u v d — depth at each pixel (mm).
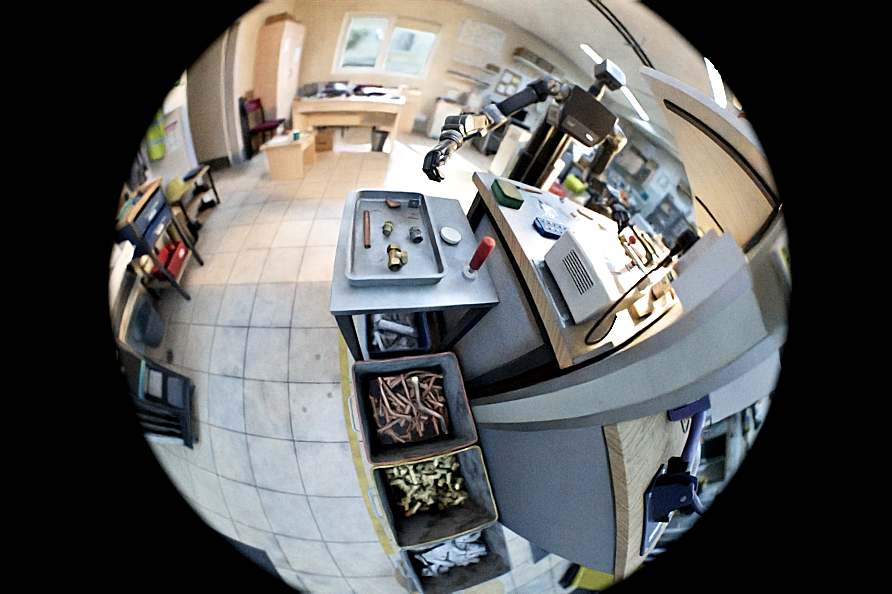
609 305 274
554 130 764
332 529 365
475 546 322
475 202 629
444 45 1807
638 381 170
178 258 493
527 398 374
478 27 1498
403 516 432
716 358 74
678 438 187
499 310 601
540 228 477
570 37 1087
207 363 538
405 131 2972
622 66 1014
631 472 140
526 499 329
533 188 664
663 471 126
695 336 106
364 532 413
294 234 1210
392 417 604
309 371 817
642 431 187
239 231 1036
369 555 315
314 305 1012
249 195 1247
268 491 352
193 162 582
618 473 151
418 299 399
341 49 1459
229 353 648
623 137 557
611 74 328
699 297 105
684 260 129
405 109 2587
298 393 735
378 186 1793
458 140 446
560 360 318
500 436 482
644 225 2058
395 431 583
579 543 127
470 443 519
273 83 1039
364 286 377
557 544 171
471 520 380
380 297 375
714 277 86
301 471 513
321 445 638
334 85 1409
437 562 251
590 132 594
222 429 408
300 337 889
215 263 831
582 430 253
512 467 412
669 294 789
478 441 599
